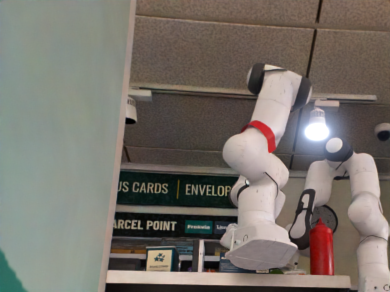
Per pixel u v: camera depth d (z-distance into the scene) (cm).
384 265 200.5
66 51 20.5
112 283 166.1
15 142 16.0
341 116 376.2
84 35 22.8
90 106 23.6
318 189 219.3
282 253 157.0
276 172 173.1
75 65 21.6
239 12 297.9
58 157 19.6
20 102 16.4
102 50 25.7
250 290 172.8
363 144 406.1
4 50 15.4
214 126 385.8
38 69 17.8
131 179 420.1
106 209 26.5
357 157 219.9
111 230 28.3
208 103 363.7
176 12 298.4
